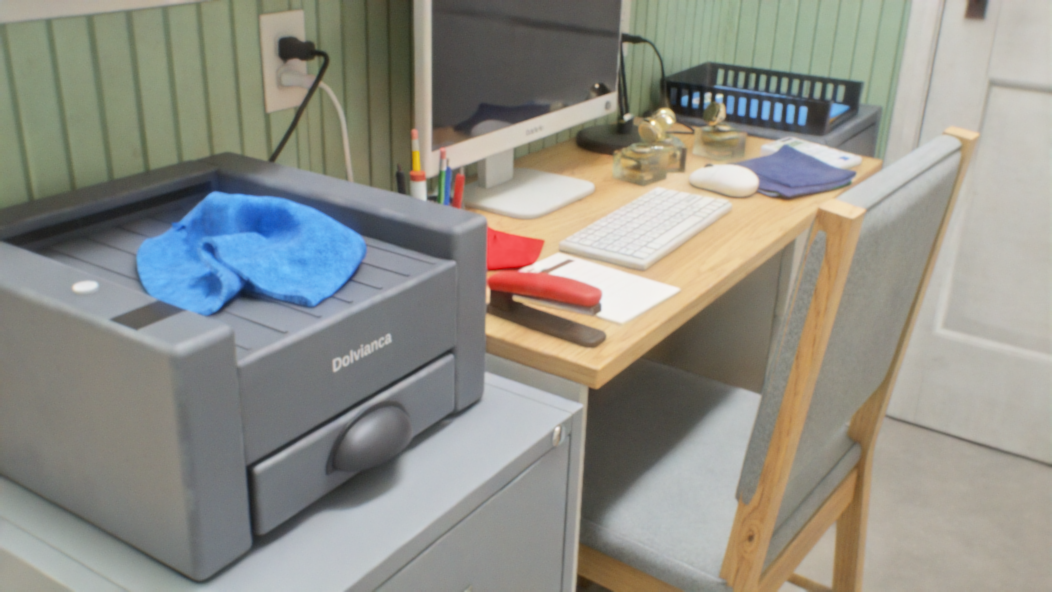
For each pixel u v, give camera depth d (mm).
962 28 2130
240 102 1221
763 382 1679
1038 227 2173
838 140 2006
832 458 1401
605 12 1603
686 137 1919
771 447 1074
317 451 826
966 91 2163
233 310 816
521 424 995
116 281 861
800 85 2195
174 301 817
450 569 891
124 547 803
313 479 830
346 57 1350
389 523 843
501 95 1420
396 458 932
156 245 890
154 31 1099
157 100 1123
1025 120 2123
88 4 1023
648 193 1541
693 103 2113
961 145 1248
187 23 1132
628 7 1947
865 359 1238
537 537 1020
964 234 2266
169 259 888
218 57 1177
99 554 795
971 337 2325
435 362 944
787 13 2310
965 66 2149
